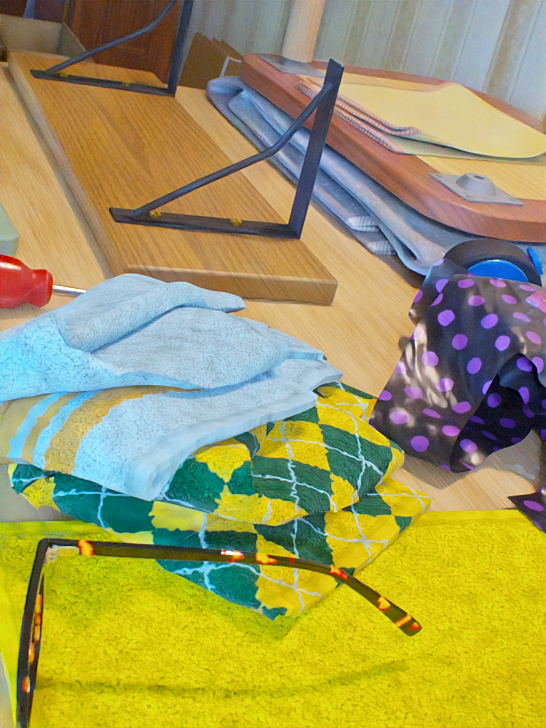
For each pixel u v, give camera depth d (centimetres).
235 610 42.8
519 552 51.3
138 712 36.9
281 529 45.7
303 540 46.3
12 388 43.1
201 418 45.4
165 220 74.6
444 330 62.4
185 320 53.0
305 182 77.4
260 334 53.5
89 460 41.5
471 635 44.9
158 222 74.0
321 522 48.1
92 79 103.6
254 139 103.9
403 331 72.6
